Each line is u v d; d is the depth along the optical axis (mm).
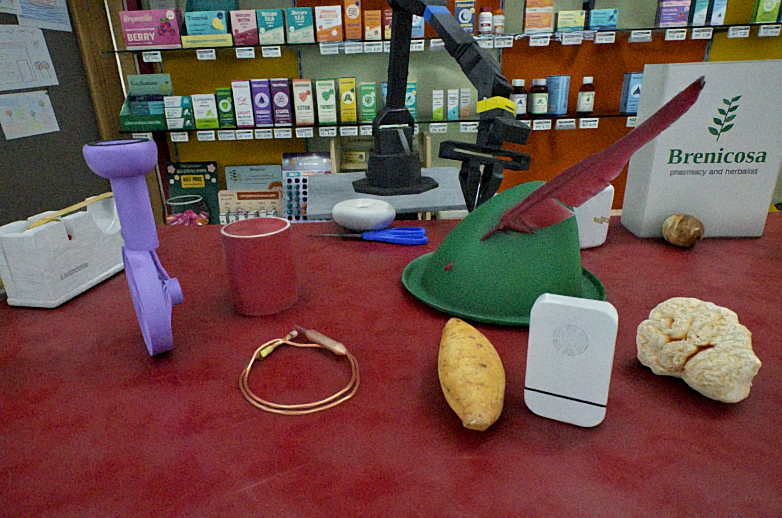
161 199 2282
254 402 396
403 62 1039
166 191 2212
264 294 540
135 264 428
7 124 1683
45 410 401
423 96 2050
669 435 347
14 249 564
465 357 370
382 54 1997
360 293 596
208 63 2039
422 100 2056
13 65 1686
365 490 311
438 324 515
